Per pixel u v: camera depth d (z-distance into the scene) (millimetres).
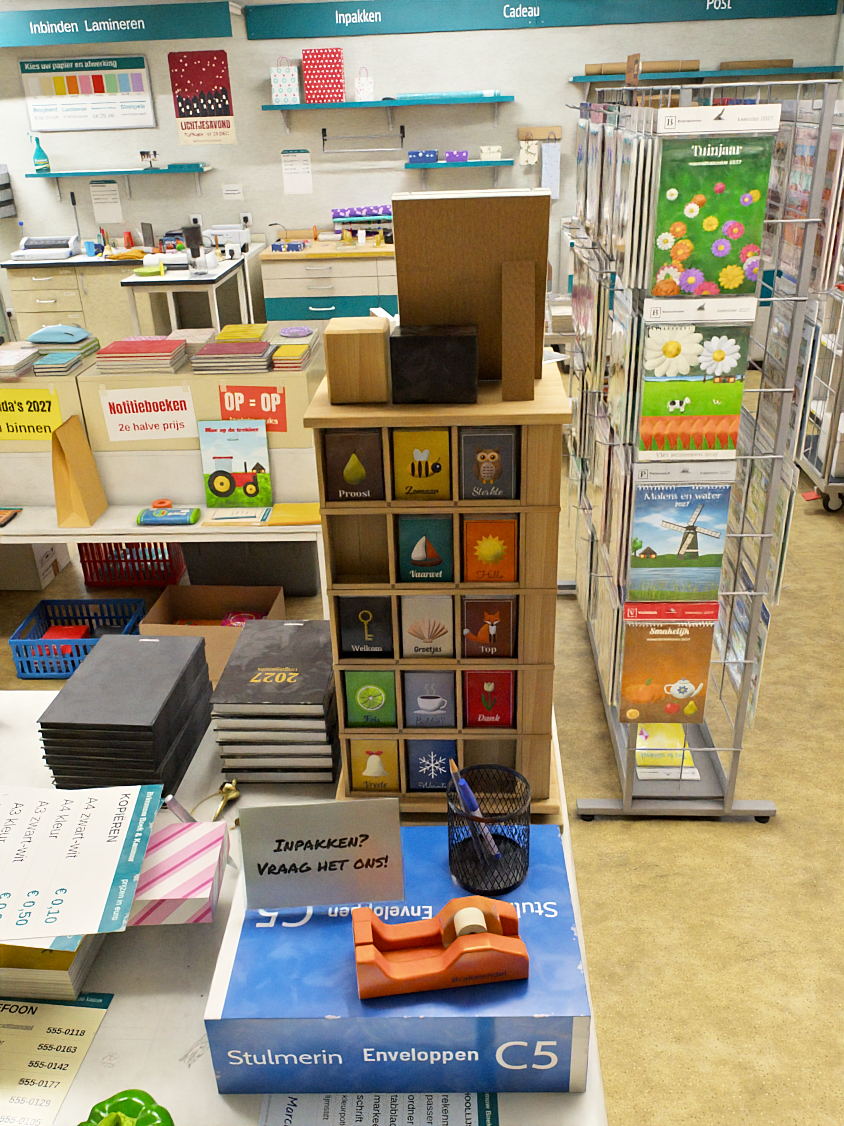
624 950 2241
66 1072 876
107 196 7020
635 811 2612
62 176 6745
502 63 6492
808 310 2037
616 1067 1974
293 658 1275
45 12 6150
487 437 948
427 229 905
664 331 1924
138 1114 761
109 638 1331
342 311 6597
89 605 3888
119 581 4006
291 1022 807
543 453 936
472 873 912
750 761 2848
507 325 935
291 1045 820
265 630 1345
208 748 1310
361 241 6745
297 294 6561
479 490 966
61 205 7067
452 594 1011
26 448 3113
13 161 6947
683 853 2517
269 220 7036
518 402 943
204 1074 870
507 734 1090
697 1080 1942
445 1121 822
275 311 6622
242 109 6708
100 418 3053
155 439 3075
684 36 6363
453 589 1009
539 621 1022
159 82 6659
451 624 1044
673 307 1904
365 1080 839
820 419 5434
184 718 1265
